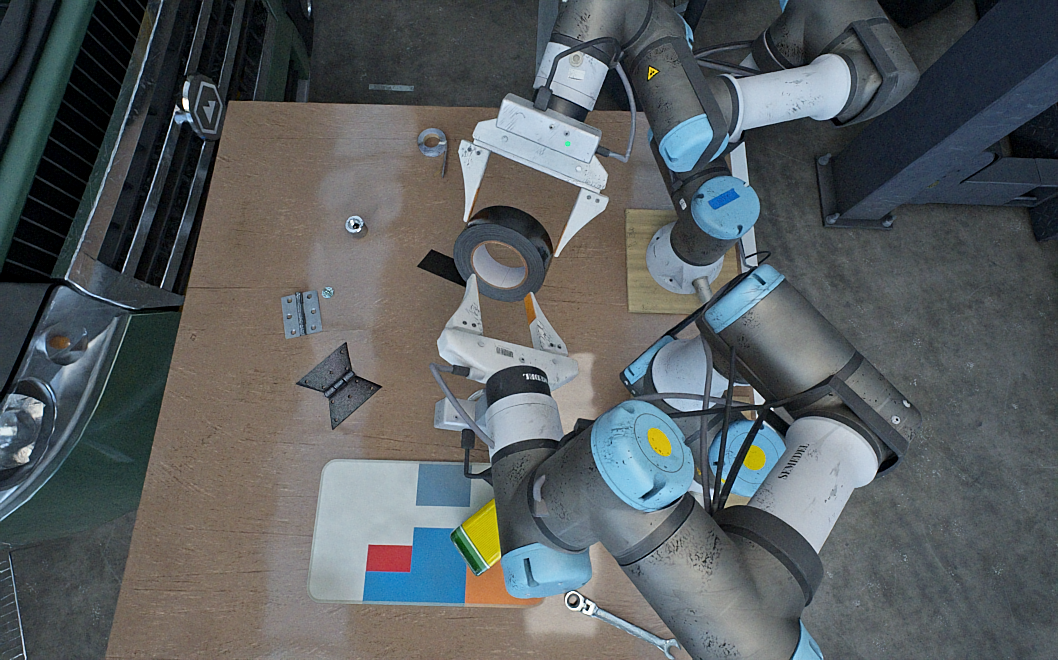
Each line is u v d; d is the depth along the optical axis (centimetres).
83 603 138.8
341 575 73.4
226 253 87.3
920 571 142.9
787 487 33.2
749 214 66.4
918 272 168.0
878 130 153.3
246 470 77.5
